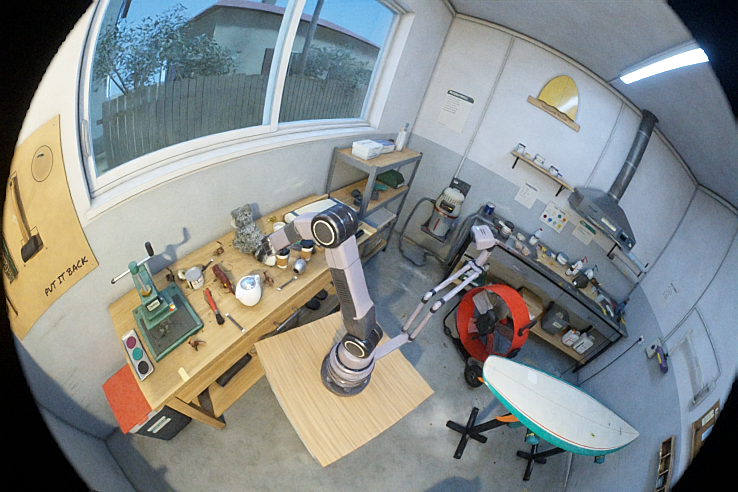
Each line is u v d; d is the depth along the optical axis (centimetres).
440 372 180.0
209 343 67.3
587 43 78.6
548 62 138.1
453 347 203.3
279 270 104.4
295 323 157.5
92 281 42.3
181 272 79.5
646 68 40.6
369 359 68.3
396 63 149.5
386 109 178.8
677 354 63.0
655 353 93.7
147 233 65.7
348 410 76.8
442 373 179.6
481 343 200.2
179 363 56.3
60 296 24.2
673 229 115.1
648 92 63.7
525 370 100.5
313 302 171.1
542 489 90.8
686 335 56.9
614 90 108.6
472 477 108.5
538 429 74.8
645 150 114.2
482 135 212.5
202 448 80.3
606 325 162.2
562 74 136.7
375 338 65.0
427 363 184.3
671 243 118.4
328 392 80.4
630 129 117.4
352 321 58.9
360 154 152.6
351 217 50.4
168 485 43.2
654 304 124.2
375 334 65.4
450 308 241.1
